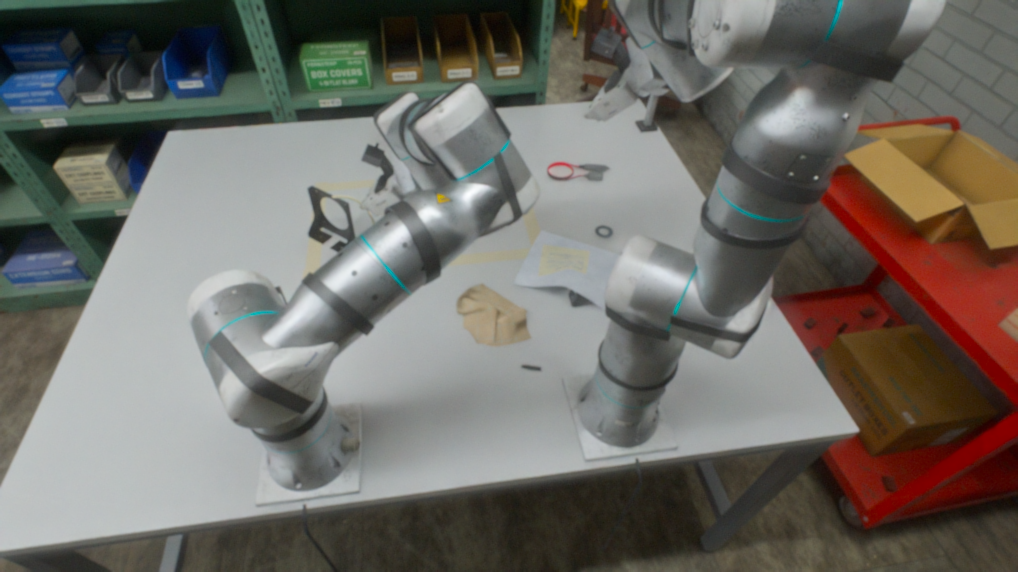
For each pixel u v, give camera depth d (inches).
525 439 40.40
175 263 52.87
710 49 18.72
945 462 50.32
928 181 55.04
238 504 37.09
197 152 65.79
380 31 82.37
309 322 25.37
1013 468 65.53
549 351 45.86
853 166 64.07
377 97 71.57
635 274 29.13
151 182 61.69
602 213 58.18
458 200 27.18
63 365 44.76
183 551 58.01
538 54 76.16
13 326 88.24
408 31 79.30
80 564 42.16
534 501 69.26
